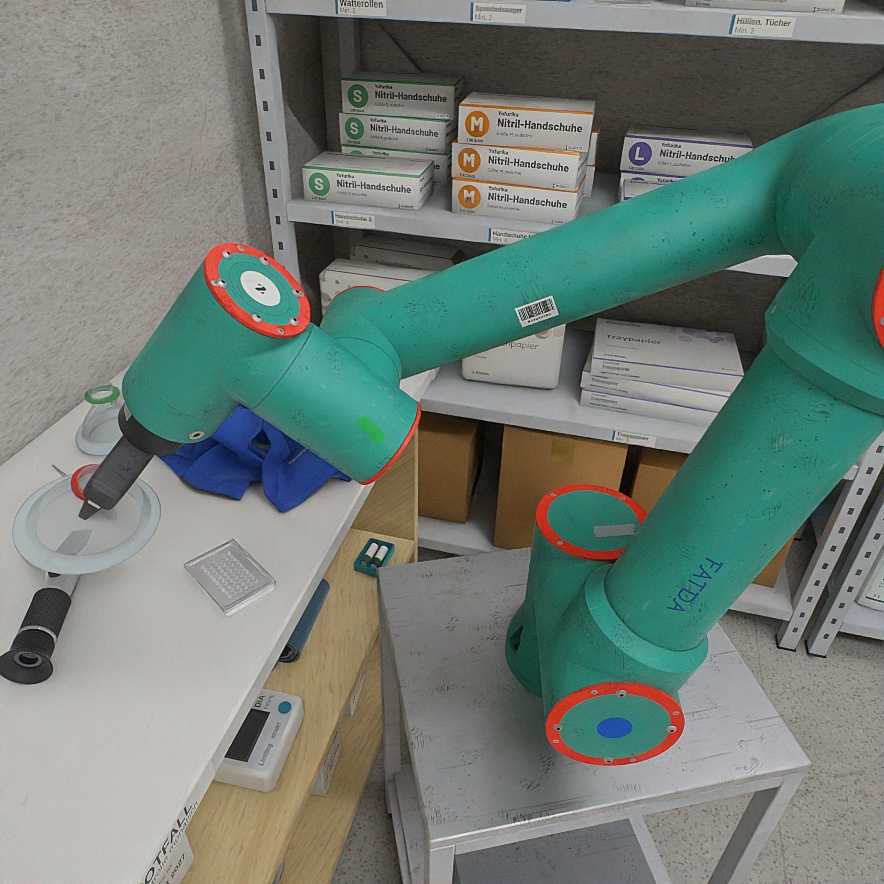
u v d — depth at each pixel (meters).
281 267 0.517
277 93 1.253
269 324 0.473
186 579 0.756
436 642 0.868
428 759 0.744
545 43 1.485
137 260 1.109
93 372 1.055
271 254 1.535
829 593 1.671
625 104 1.510
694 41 1.417
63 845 0.535
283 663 1.105
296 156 1.571
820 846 1.291
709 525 0.507
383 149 1.463
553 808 0.705
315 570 0.773
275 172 1.319
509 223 1.288
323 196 1.359
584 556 0.692
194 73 1.170
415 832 1.147
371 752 1.312
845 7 1.126
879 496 1.401
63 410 1.008
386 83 1.391
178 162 1.168
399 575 0.957
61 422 0.989
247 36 1.303
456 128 1.480
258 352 0.482
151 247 1.137
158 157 1.117
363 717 1.370
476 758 0.747
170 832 0.548
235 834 0.895
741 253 0.536
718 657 0.859
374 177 1.317
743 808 1.345
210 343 0.474
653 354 1.447
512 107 1.202
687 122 1.500
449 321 0.574
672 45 1.430
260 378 0.490
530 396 1.535
